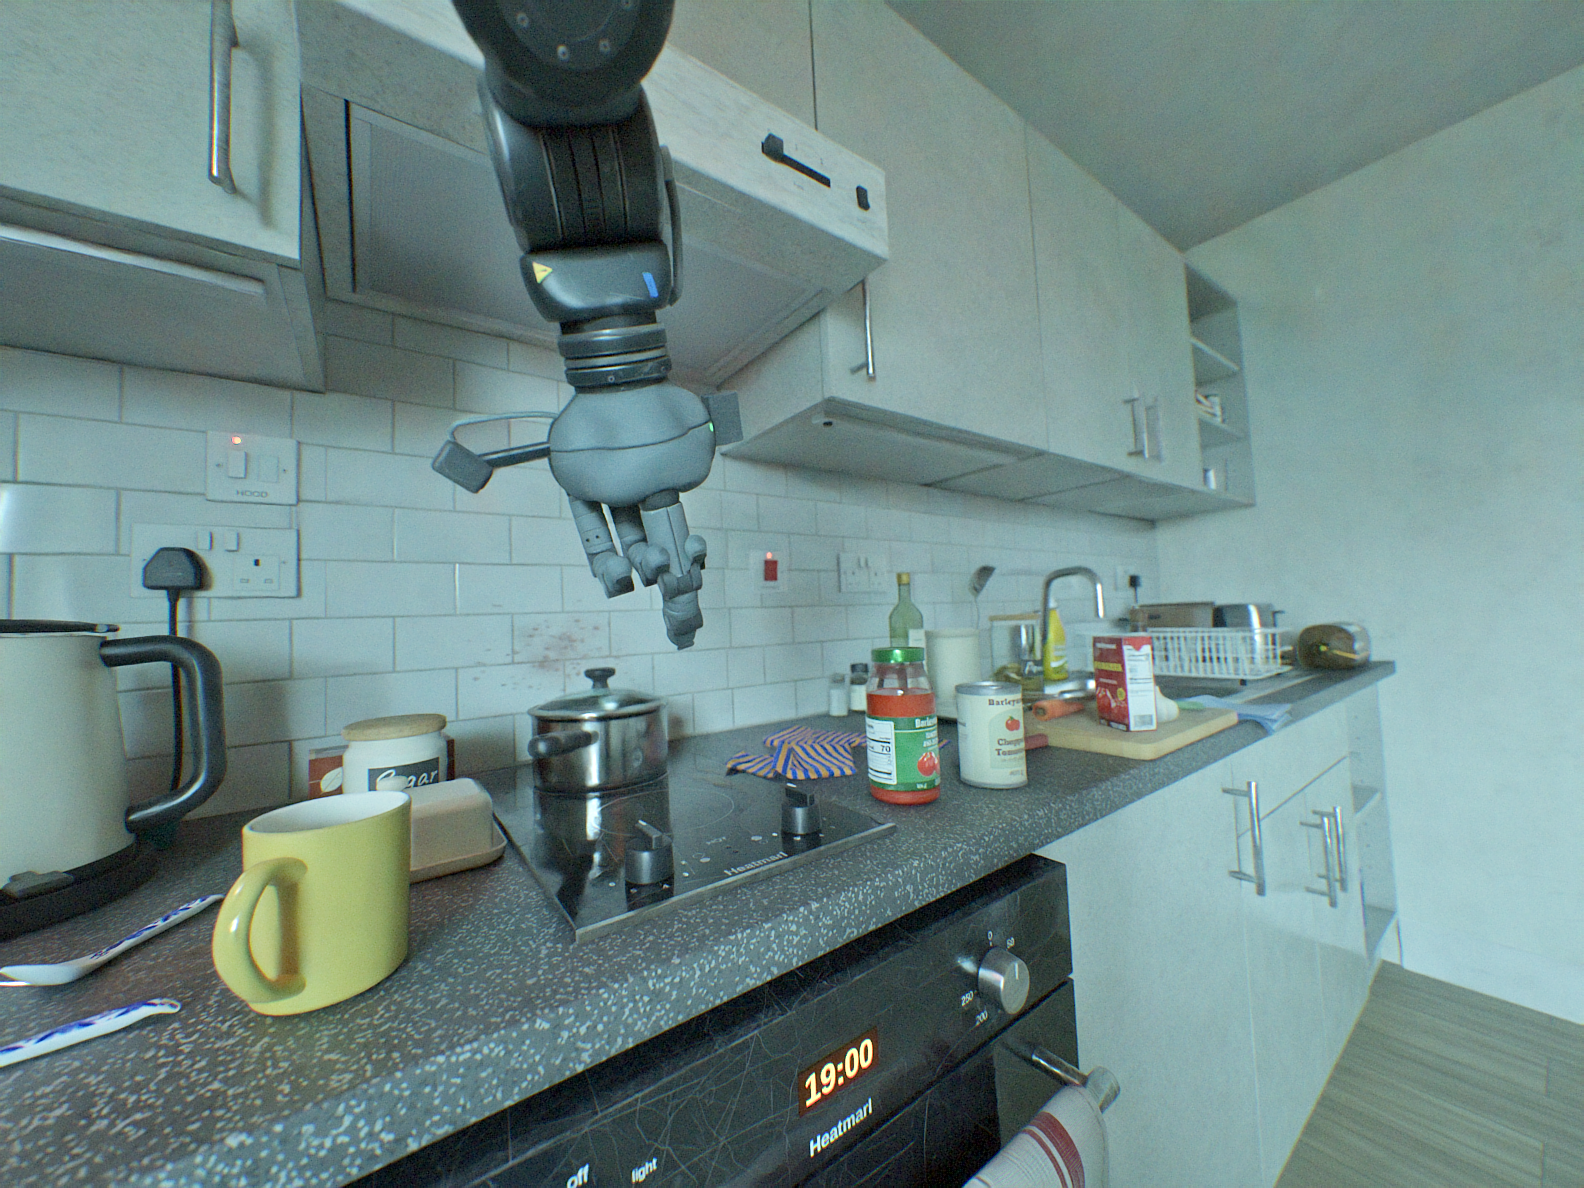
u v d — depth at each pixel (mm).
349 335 775
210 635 677
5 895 402
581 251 287
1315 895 1149
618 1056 327
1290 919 1050
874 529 1330
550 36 204
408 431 807
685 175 585
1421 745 1660
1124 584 2019
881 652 619
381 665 771
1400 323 1692
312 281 588
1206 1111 790
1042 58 1368
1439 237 1627
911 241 970
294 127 495
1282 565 1918
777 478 1177
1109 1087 458
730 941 361
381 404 791
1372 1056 1359
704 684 1048
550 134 249
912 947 423
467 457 302
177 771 633
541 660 888
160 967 354
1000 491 1552
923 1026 424
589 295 288
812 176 666
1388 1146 1133
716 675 1063
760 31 809
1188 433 1636
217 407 694
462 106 497
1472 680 1581
